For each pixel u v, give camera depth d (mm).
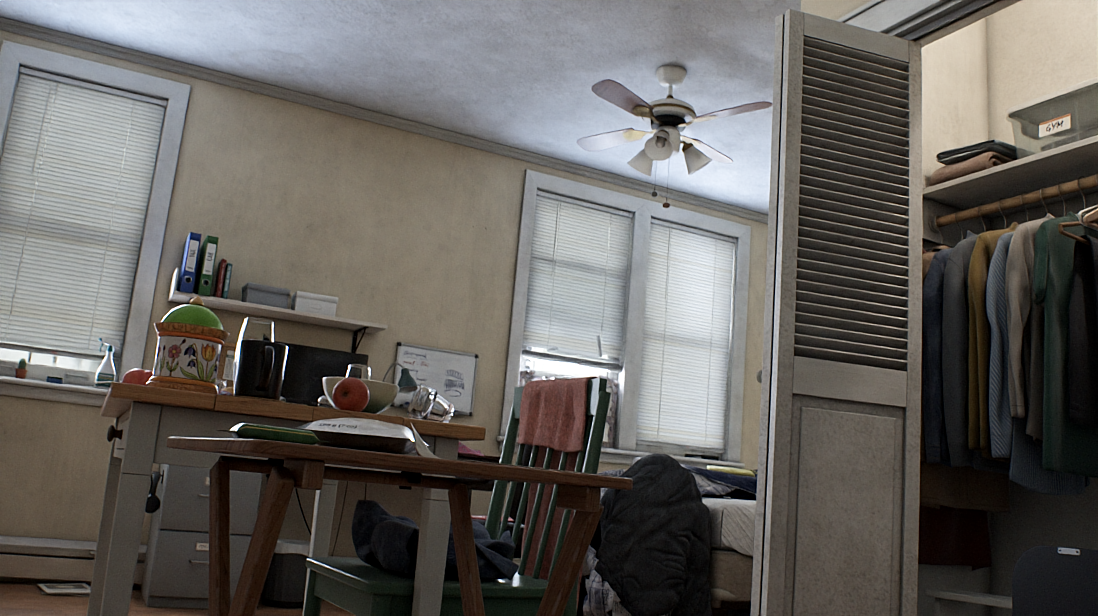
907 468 2372
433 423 1601
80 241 4450
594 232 5802
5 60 4361
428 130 5333
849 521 2302
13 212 4331
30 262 4339
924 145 3067
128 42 4537
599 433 1887
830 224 2426
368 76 4719
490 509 2157
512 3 3883
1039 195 2651
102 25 4372
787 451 2277
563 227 5704
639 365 5772
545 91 4721
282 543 4232
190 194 4698
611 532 3887
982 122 3226
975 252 2561
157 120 4694
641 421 5772
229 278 4569
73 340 4381
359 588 1640
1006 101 3183
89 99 4555
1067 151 2524
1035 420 2376
